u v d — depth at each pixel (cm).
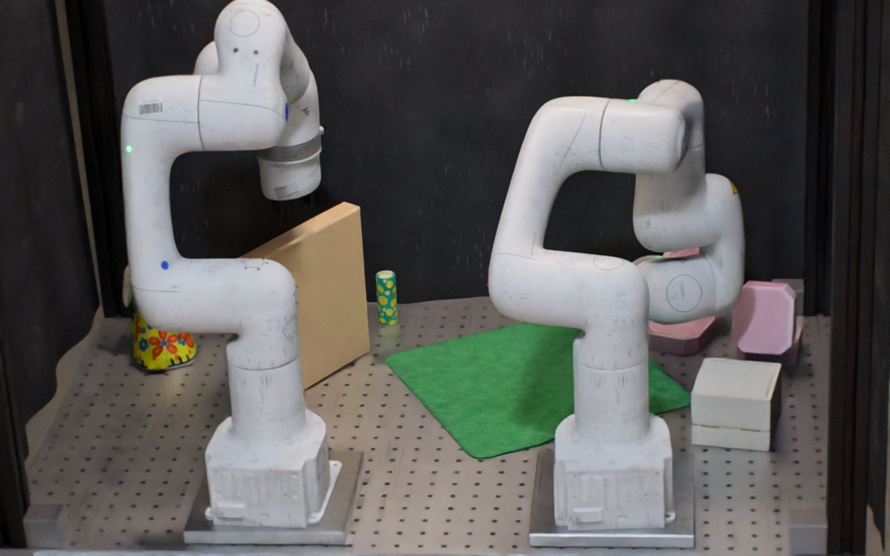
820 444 270.5
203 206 306.8
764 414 267.6
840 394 240.9
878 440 249.8
